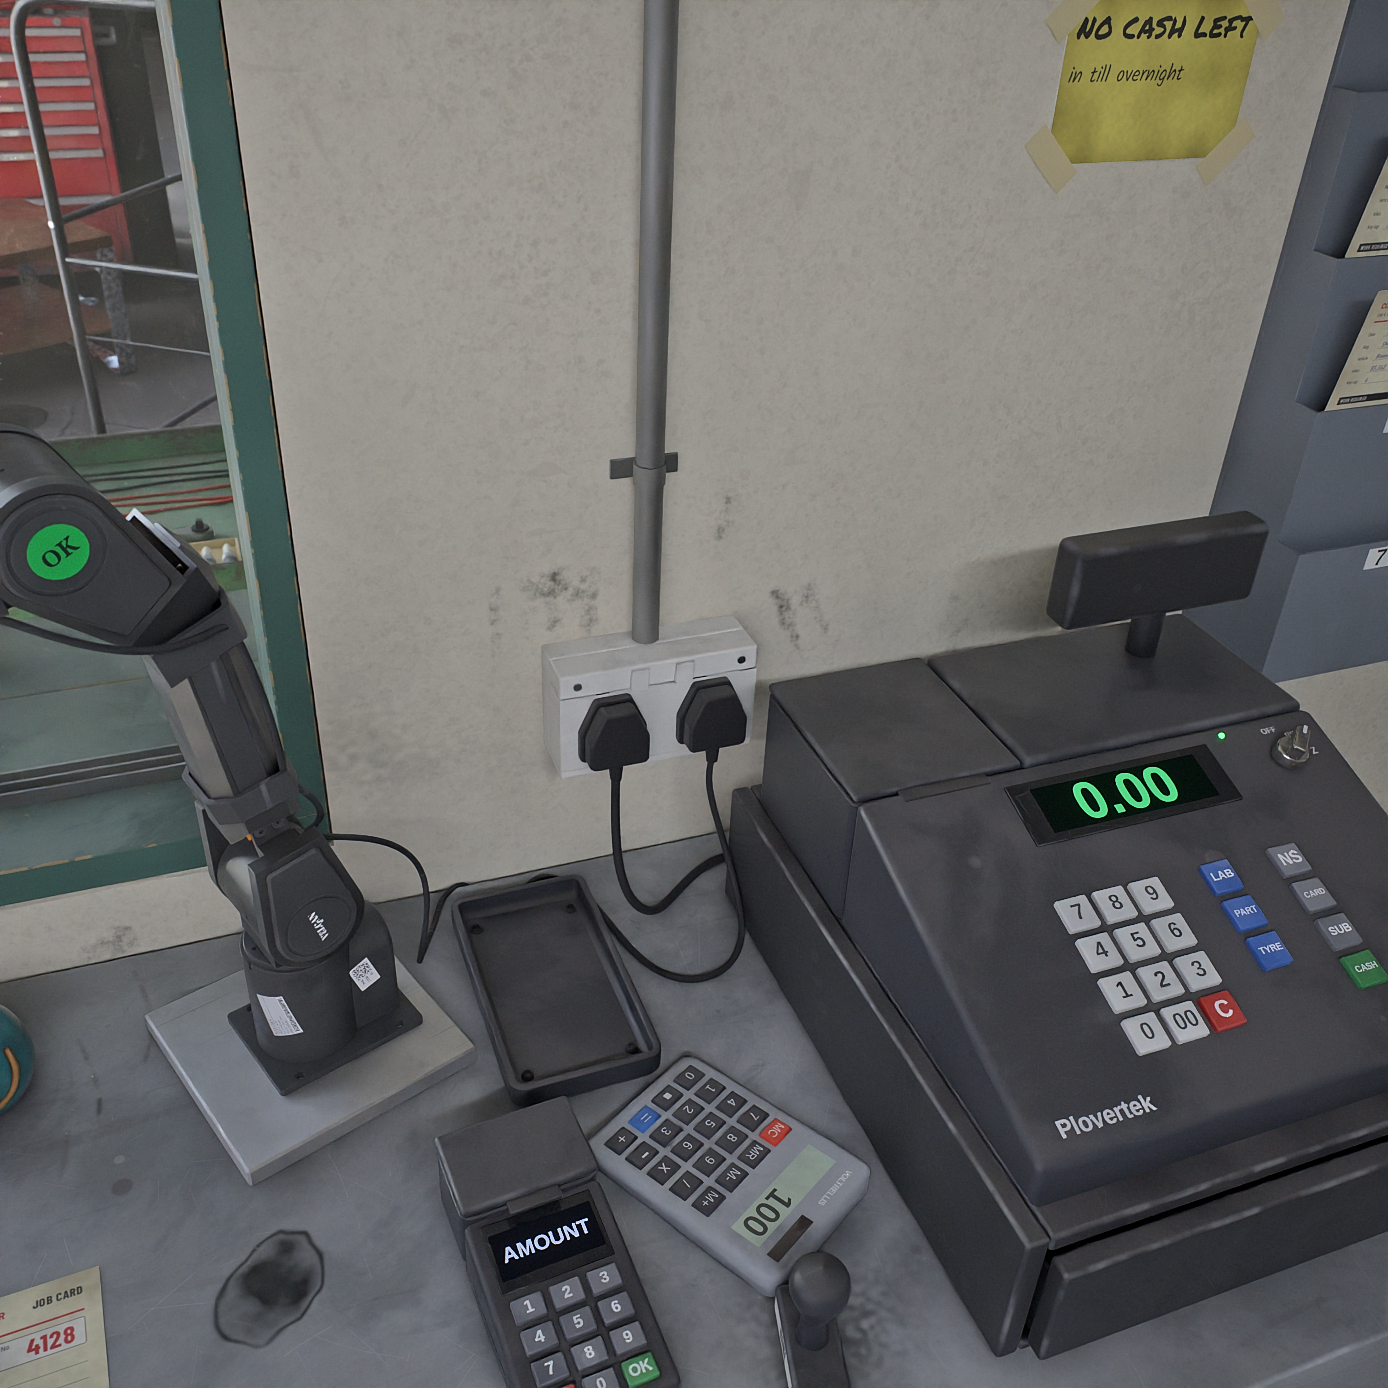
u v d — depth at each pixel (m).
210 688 0.689
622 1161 0.806
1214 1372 0.726
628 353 0.859
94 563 0.601
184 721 0.697
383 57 0.719
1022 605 1.097
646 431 0.870
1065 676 0.921
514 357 0.833
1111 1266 0.678
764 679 1.042
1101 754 0.849
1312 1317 0.755
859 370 0.926
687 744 0.961
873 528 1.002
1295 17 0.902
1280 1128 0.733
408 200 0.762
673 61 0.753
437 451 0.848
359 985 0.858
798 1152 0.811
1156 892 0.781
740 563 0.976
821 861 0.863
